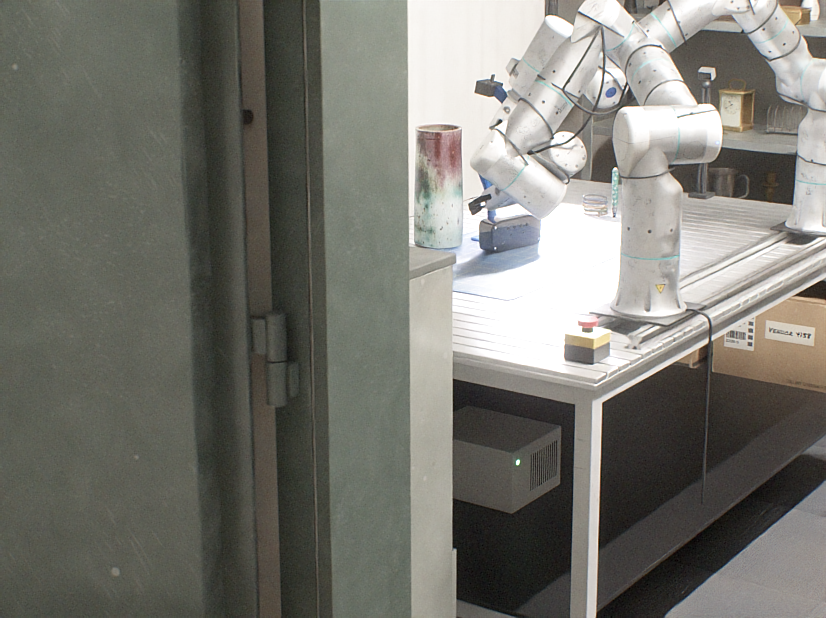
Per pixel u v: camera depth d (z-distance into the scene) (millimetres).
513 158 3436
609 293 3553
